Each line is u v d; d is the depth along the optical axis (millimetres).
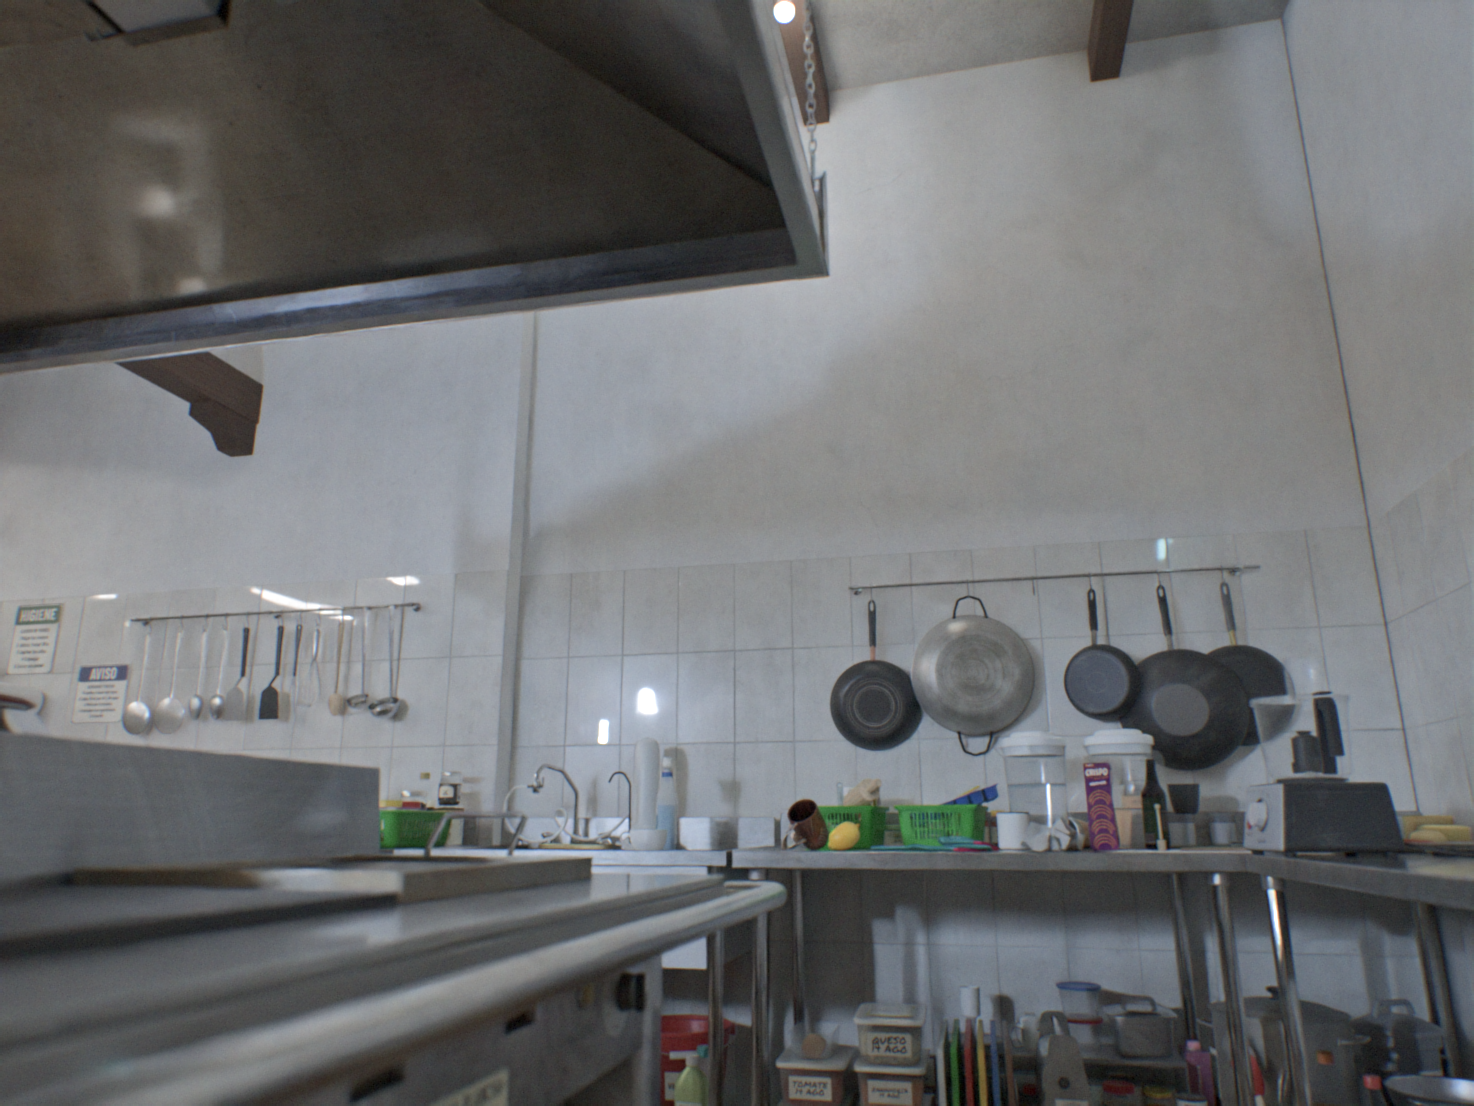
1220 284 3382
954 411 3482
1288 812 2094
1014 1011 2972
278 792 1234
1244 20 3581
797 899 3100
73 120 1747
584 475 3747
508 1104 874
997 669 3103
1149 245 3473
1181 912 2855
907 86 3852
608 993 1118
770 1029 3112
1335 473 3148
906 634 3323
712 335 3773
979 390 3481
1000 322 3526
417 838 3006
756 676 3402
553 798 3456
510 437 3745
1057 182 3610
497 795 3420
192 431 4093
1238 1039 2245
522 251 1819
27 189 1850
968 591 3247
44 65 1685
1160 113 3587
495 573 3612
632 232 1767
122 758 1014
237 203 1818
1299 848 2072
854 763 3256
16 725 1201
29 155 1802
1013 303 3533
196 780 1107
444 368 3890
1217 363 3318
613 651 3542
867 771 3241
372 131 1696
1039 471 3362
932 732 3225
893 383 3560
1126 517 3260
